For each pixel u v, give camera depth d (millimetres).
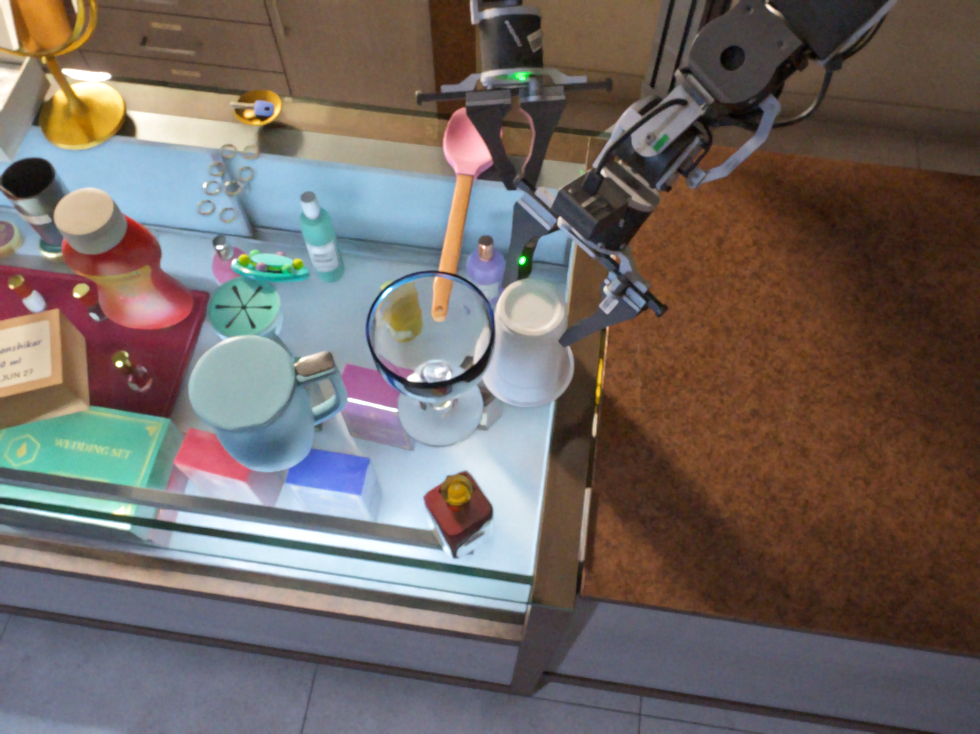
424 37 1802
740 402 858
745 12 609
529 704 1537
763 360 880
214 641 1501
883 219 960
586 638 1071
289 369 721
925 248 943
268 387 713
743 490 817
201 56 1951
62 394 814
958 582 777
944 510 808
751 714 1530
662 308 716
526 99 763
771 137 2135
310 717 1526
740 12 610
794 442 839
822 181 985
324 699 1540
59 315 831
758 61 609
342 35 1831
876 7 601
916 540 795
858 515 806
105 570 1013
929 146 2123
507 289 793
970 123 2093
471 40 1754
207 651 1577
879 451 835
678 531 798
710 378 870
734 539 795
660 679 1303
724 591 773
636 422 848
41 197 870
